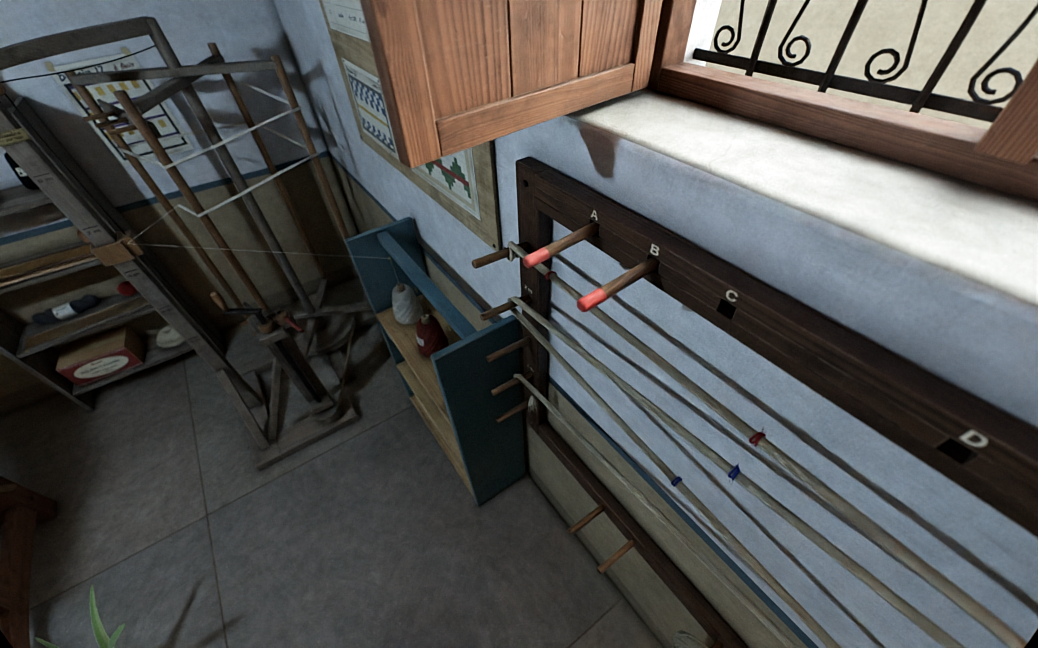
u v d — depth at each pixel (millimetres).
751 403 602
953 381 382
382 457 2024
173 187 2119
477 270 1286
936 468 387
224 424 2186
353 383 2358
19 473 2018
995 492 355
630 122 618
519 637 1490
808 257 441
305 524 1802
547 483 1741
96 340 2236
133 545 1761
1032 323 321
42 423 2227
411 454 2031
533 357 1126
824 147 534
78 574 1684
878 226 398
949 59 508
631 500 1109
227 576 1663
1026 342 329
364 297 2899
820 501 576
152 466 2024
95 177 1927
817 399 508
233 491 1919
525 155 794
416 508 1840
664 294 652
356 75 1356
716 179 495
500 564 1666
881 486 489
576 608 1548
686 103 673
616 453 1057
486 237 1082
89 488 1952
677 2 635
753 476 669
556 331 842
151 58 1805
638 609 1492
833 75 615
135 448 2099
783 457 491
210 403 2287
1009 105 386
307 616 1557
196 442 2115
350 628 1526
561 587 1600
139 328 2417
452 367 1125
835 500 454
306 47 1796
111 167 1938
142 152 1967
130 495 1921
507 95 534
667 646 1410
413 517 1812
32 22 1556
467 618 1537
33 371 2005
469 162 965
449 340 1616
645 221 598
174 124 1974
